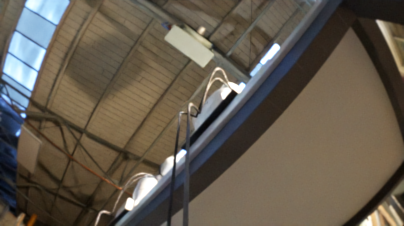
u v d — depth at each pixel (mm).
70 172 5561
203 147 416
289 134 409
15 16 3005
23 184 4923
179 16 4060
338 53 343
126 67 4391
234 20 4298
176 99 5009
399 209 438
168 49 4376
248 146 363
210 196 471
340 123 403
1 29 3095
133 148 5502
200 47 2370
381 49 290
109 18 3781
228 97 442
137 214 494
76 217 6834
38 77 3892
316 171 454
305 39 313
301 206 506
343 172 465
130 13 3832
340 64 351
